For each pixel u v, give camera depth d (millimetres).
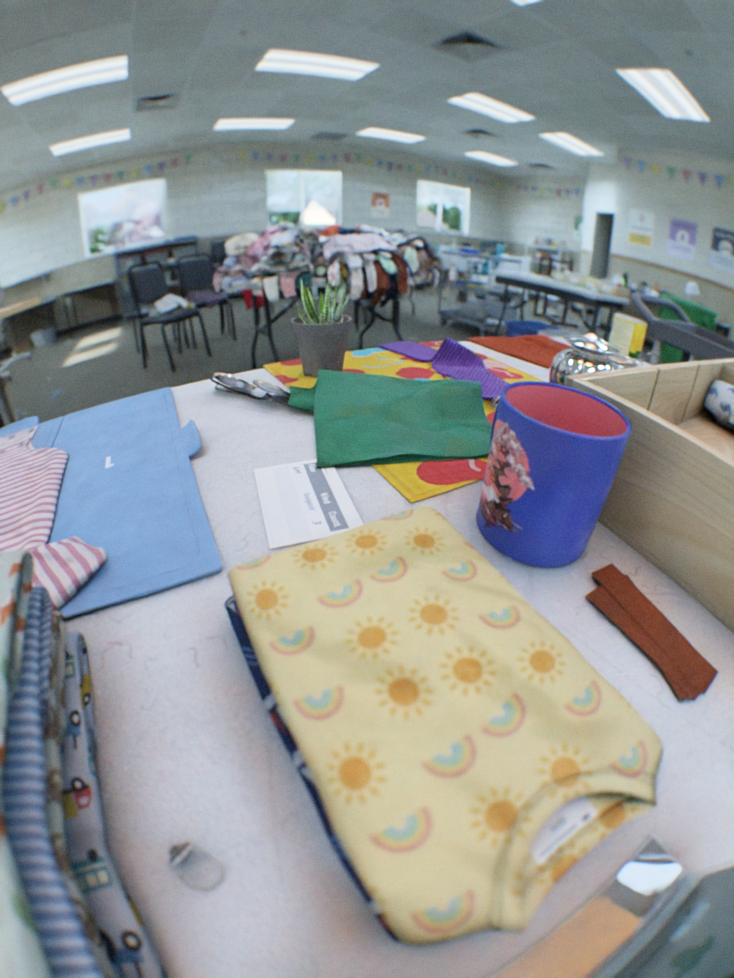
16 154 2687
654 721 154
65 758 128
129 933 73
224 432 421
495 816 102
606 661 190
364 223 7022
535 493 227
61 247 4793
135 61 1733
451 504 314
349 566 202
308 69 2555
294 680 151
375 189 6670
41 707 120
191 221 5649
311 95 3311
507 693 142
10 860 52
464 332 4051
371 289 1819
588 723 126
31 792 83
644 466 241
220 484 339
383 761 122
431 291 6560
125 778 141
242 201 5829
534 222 7424
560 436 201
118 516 294
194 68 2177
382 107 3763
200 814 133
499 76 2389
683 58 909
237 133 4601
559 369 403
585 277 2758
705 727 142
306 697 145
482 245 5584
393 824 103
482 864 89
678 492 219
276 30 1720
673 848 96
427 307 5377
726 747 128
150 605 230
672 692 165
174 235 5657
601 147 3729
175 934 85
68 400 2692
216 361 3194
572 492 216
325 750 127
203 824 129
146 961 65
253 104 3441
